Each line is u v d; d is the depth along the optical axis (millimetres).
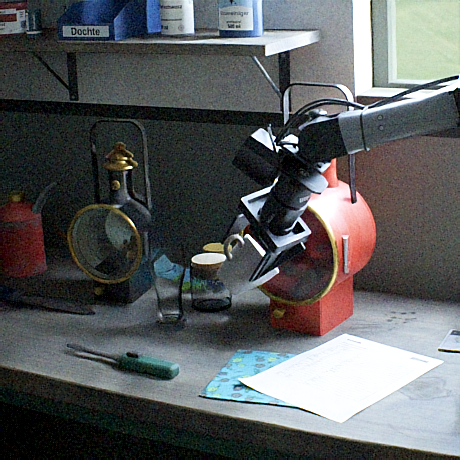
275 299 1870
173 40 1946
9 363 1763
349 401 1593
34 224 2218
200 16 2150
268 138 1570
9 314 1999
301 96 2090
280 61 2088
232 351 1811
